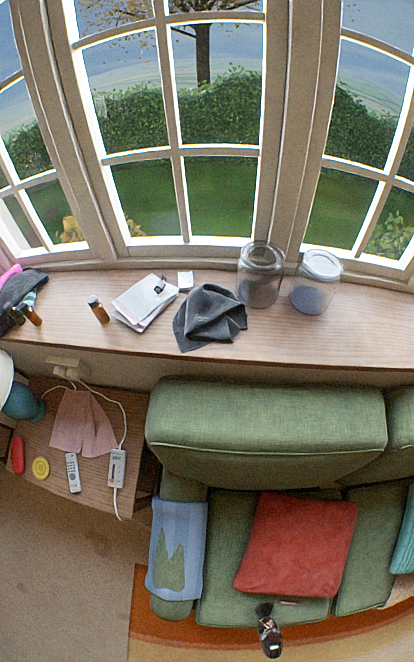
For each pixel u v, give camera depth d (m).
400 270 0.583
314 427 0.515
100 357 0.676
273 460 0.523
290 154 0.376
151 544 0.663
